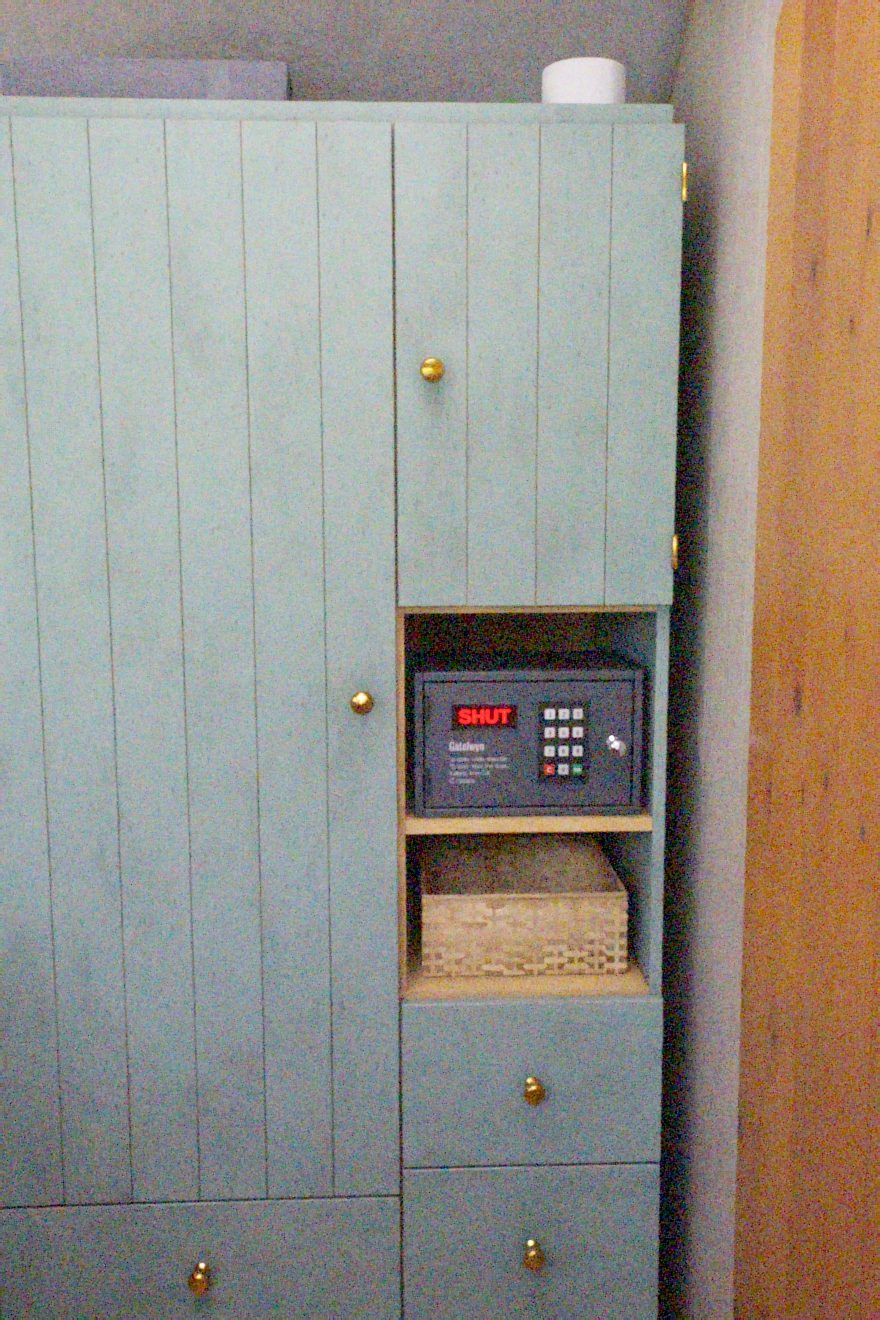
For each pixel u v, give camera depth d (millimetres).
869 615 1024
